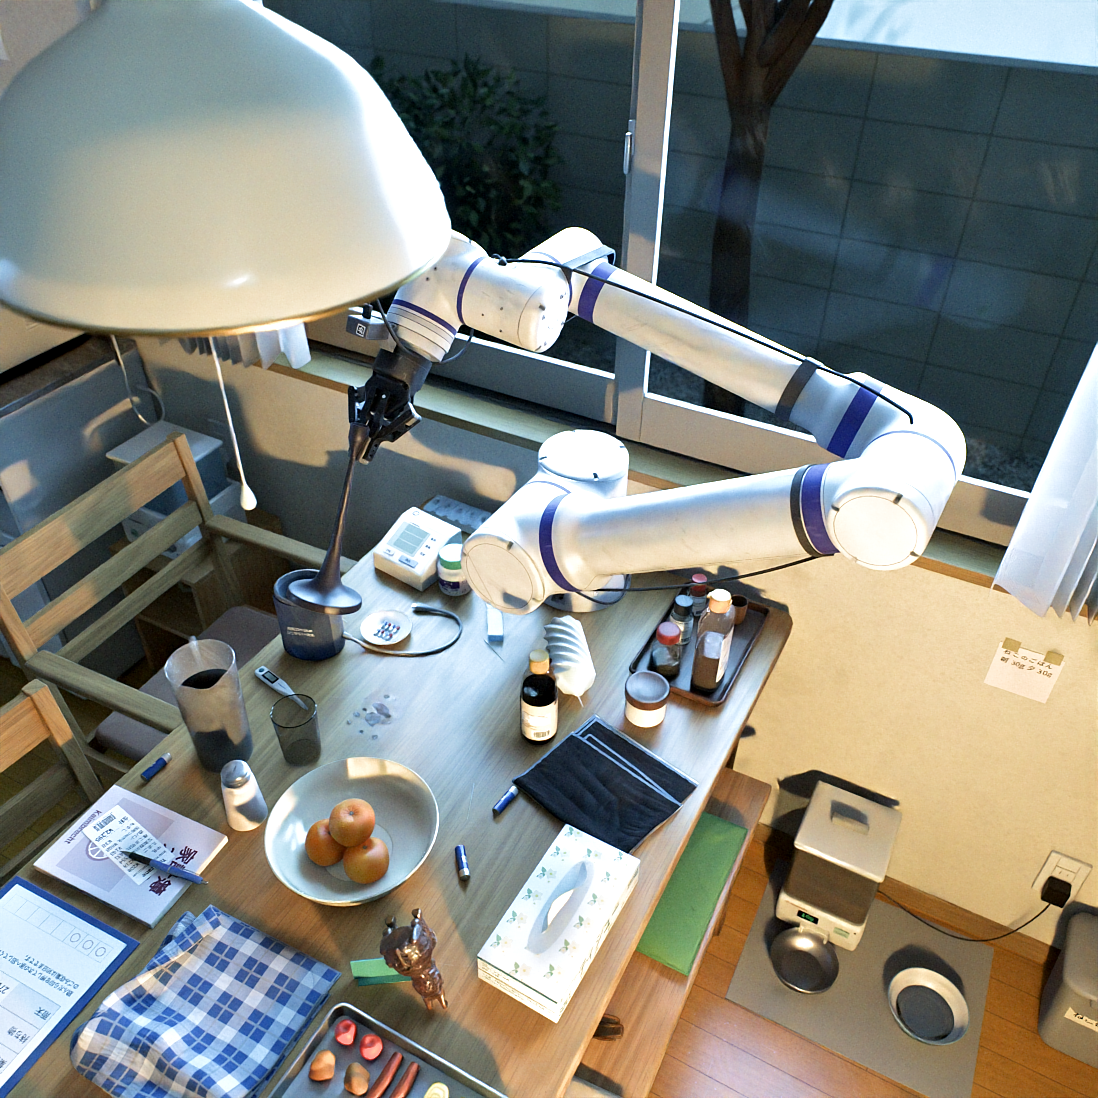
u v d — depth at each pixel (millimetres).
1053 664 1613
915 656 1738
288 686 1621
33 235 660
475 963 1259
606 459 1667
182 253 647
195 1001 1209
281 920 1304
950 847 1958
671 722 1580
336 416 2119
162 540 1996
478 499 2051
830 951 1984
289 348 2152
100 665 2506
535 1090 1140
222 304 660
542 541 1482
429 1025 1197
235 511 2299
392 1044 1173
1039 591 1420
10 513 2275
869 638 1765
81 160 640
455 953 1270
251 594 2400
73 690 1714
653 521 1375
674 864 1385
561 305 1345
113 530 2406
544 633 1740
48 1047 1173
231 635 2104
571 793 1458
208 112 644
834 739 1945
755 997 1940
